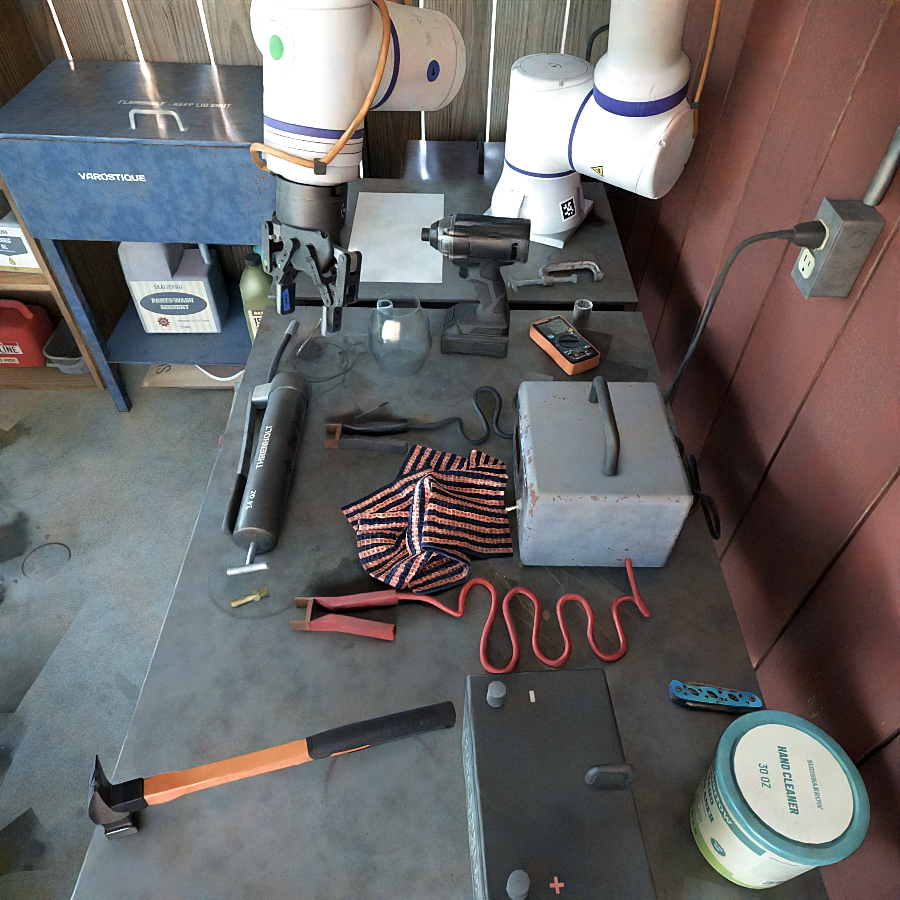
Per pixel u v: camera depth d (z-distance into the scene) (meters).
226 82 1.832
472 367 1.188
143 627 1.722
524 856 0.548
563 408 0.904
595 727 0.617
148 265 2.008
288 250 0.785
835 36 0.921
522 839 0.556
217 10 1.852
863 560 0.835
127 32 1.892
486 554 0.918
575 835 0.559
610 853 0.551
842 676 0.877
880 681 0.803
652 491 0.810
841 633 0.879
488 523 0.949
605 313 1.301
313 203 0.730
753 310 1.136
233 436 1.065
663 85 1.143
